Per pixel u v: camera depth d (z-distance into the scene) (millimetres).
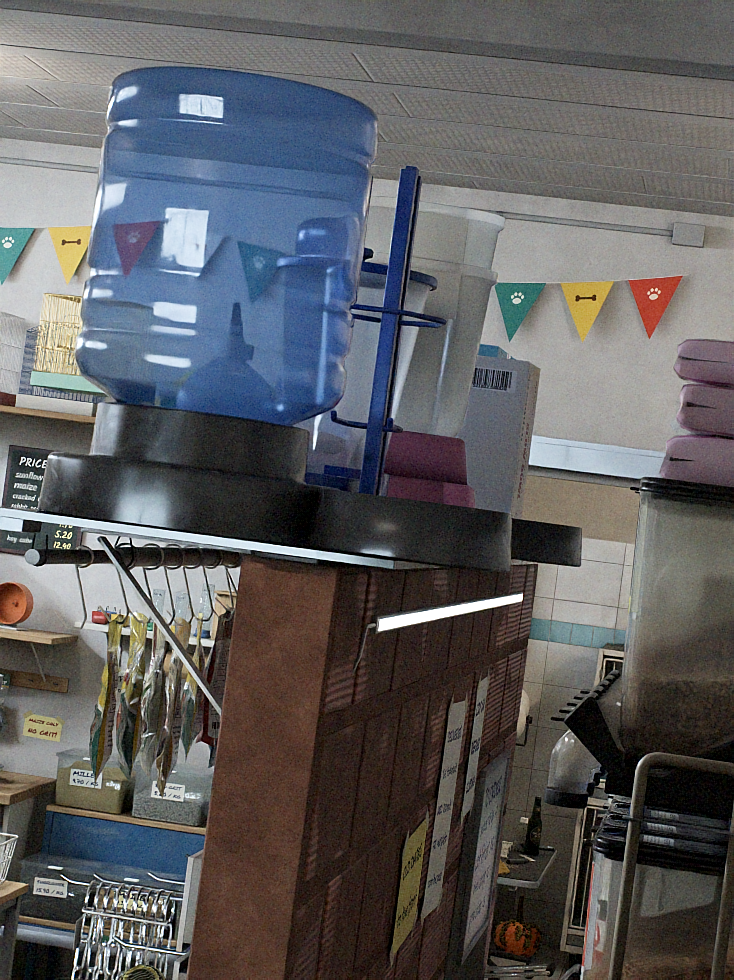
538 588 10706
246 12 4325
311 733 2124
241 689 2135
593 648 10660
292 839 2124
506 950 10190
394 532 2114
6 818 7150
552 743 10677
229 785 2134
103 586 7617
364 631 2285
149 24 5451
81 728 7615
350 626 2219
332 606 2125
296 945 2152
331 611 2125
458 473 2884
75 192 7669
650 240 7372
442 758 3149
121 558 2472
